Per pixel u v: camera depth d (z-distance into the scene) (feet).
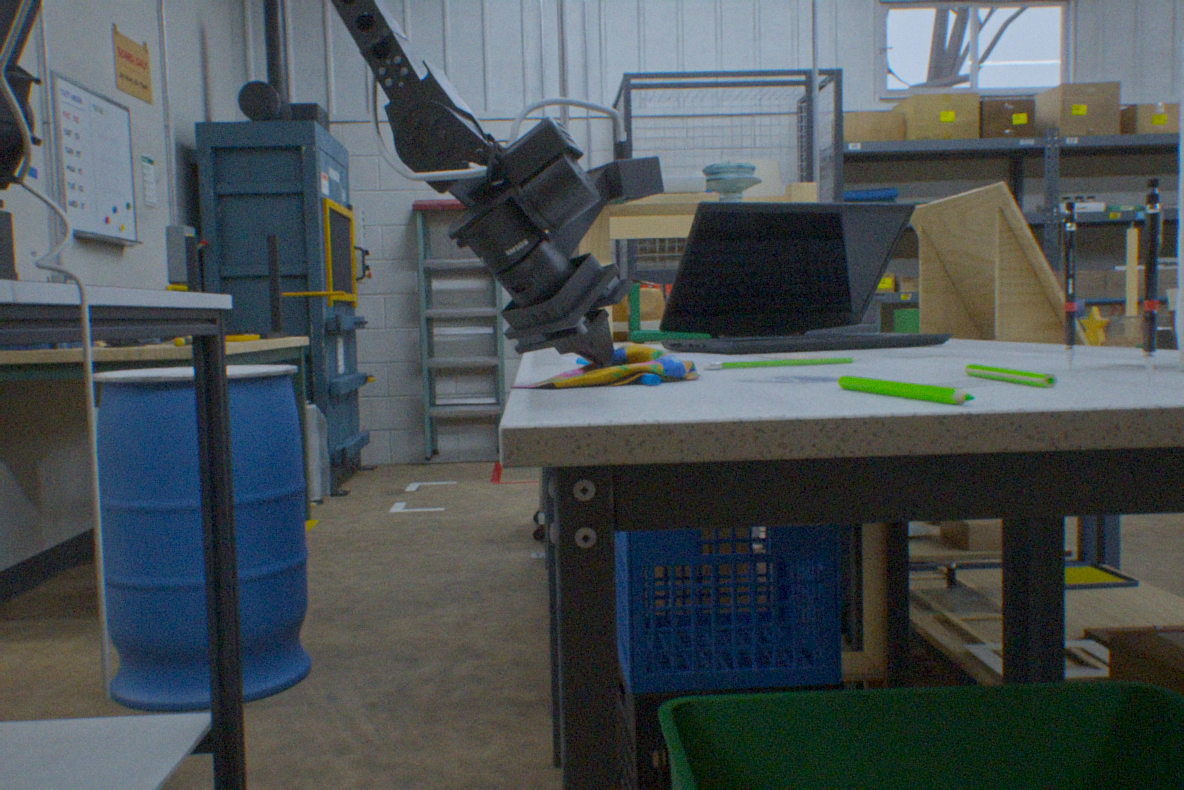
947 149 20.154
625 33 21.305
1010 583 6.074
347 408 19.676
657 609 5.488
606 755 2.142
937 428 2.024
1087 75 21.766
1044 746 3.395
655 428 2.001
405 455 21.673
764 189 14.144
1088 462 2.160
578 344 2.969
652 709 5.503
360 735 7.518
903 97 21.516
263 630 8.310
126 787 4.961
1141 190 21.953
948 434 2.026
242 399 8.165
